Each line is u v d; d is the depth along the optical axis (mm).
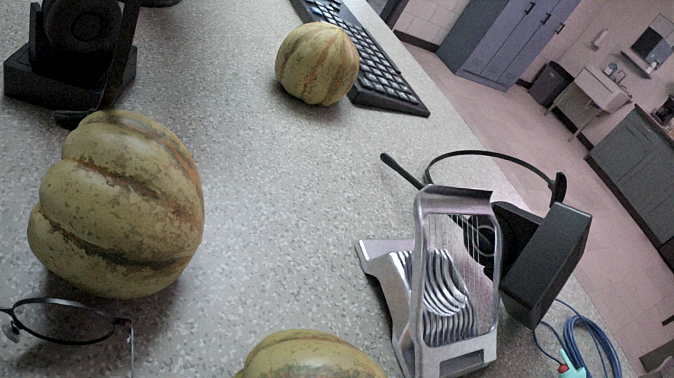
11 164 215
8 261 178
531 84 5295
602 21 4490
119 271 155
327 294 265
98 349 175
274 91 411
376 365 153
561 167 3648
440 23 3947
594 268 2531
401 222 356
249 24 499
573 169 3812
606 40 4460
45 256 144
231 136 331
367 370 143
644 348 2146
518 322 334
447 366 249
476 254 323
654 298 2721
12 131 230
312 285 264
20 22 303
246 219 278
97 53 258
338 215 324
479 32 3710
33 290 176
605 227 3170
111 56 285
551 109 4691
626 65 4244
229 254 251
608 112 4472
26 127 238
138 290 166
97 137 152
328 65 380
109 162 151
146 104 310
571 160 3994
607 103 4037
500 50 3897
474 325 283
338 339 166
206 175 288
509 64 4118
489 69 4078
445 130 544
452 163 484
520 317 286
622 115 4315
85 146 149
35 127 242
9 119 234
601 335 366
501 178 523
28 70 235
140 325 194
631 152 3766
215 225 262
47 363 158
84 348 172
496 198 475
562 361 324
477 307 323
